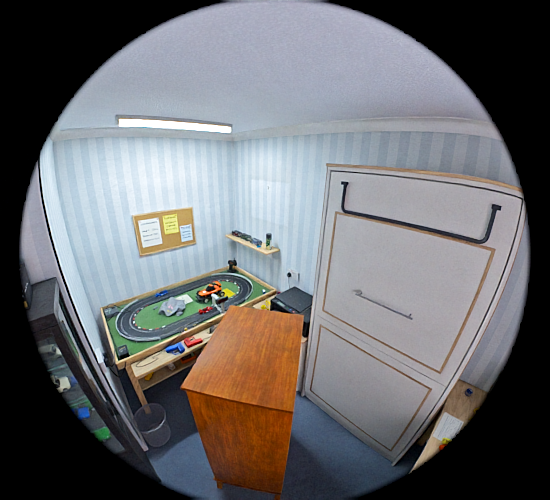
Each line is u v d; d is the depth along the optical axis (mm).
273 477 1089
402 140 1313
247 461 1049
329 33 451
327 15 372
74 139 1529
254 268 2867
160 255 2363
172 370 2002
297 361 1008
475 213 843
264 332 1181
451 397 1221
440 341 1066
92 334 1422
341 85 816
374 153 1465
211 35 469
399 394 1308
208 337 1853
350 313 1455
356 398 1586
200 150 2323
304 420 1871
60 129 1333
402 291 1167
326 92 919
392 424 1390
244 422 892
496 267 821
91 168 1695
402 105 989
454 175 860
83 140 1582
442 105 871
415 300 1125
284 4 341
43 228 813
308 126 1746
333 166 1277
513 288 1034
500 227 780
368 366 1443
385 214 1140
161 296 2355
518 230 724
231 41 507
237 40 502
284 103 1142
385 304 1258
